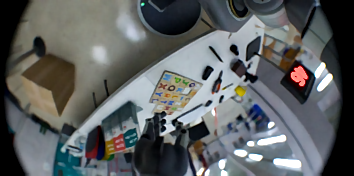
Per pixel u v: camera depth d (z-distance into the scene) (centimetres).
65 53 54.7
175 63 38.1
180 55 36.1
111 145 38.2
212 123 410.0
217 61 44.6
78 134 49.7
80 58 68.9
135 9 62.2
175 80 43.6
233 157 662.7
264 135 693.5
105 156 40.5
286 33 140.3
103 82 101.9
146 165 10.2
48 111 39.6
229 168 583.9
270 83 67.6
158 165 10.0
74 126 133.0
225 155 1188.3
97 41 67.8
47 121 84.8
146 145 13.2
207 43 35.5
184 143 17.6
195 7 56.8
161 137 13.1
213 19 22.7
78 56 66.2
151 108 53.9
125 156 164.1
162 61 35.7
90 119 43.4
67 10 28.8
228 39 36.5
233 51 38.7
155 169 9.6
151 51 99.2
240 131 1300.7
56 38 37.9
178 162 11.8
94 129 49.6
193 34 98.8
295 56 49.3
